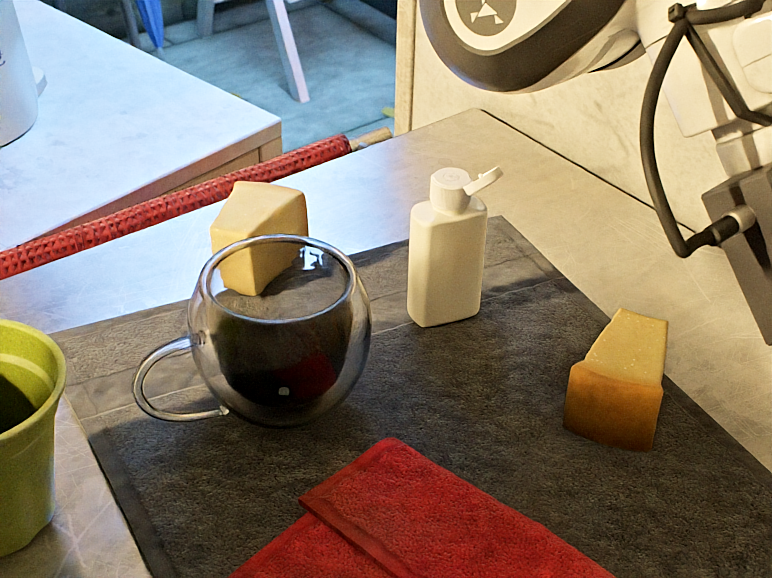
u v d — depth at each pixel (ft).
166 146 3.124
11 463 1.774
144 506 1.973
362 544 1.887
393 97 9.483
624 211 2.745
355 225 2.666
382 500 1.963
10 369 1.932
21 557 1.903
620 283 2.527
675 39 1.721
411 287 2.323
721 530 1.975
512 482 2.042
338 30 10.389
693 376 2.298
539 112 2.962
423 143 2.958
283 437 2.109
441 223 2.211
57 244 2.652
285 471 2.045
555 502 2.009
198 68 9.745
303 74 9.733
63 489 2.018
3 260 2.590
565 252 2.610
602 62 2.077
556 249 2.618
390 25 10.502
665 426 2.164
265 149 3.265
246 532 1.936
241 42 10.140
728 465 2.093
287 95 9.448
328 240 2.617
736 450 2.123
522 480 2.046
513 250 2.584
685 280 2.542
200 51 9.981
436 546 1.890
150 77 3.416
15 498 1.829
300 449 2.087
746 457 2.110
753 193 1.772
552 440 2.126
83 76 3.403
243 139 3.182
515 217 2.712
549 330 2.371
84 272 2.495
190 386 2.207
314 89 9.541
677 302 2.481
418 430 2.134
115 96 3.321
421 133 2.996
